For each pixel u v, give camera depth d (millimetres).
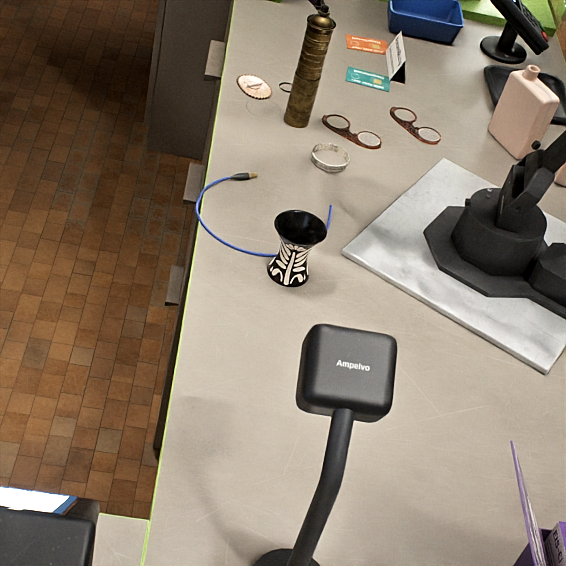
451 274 1516
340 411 947
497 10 2198
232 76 1821
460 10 2093
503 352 1438
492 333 1445
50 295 2657
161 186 3085
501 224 1491
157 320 2672
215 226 1507
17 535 581
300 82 1685
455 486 1243
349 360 954
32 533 583
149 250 2864
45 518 590
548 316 1499
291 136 1722
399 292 1485
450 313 1460
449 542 1181
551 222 1677
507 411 1355
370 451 1255
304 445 1240
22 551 577
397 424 1297
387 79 1926
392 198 1653
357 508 1188
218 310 1379
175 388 1263
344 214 1595
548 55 2138
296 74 1685
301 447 1237
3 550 575
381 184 1675
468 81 1988
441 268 1521
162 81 3029
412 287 1482
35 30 3569
